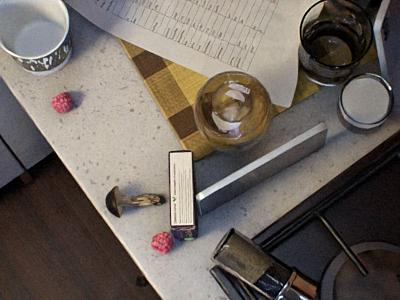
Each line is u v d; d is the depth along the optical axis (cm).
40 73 136.0
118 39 137.5
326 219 128.0
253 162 126.4
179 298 130.9
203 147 134.5
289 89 134.9
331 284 130.3
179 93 136.0
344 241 127.6
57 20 136.2
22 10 133.9
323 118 135.5
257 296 130.4
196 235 130.9
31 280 217.7
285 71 135.8
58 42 137.0
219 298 130.9
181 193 126.3
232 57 136.9
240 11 138.0
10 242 219.3
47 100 136.3
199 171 134.2
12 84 136.7
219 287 131.2
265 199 133.4
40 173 222.3
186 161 127.0
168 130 135.3
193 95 135.9
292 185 133.7
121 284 217.4
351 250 127.4
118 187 132.5
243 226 132.7
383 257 128.9
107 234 219.5
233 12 138.0
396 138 133.8
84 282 217.5
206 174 134.1
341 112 132.1
